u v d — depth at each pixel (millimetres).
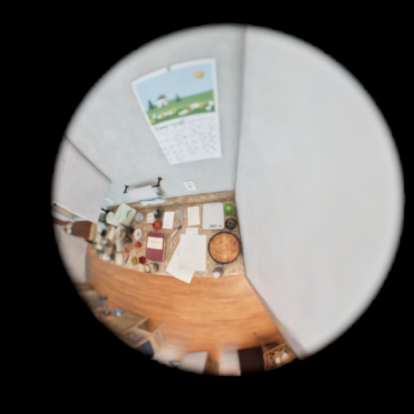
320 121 65
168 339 715
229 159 563
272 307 197
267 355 369
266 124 178
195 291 1259
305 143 96
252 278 460
